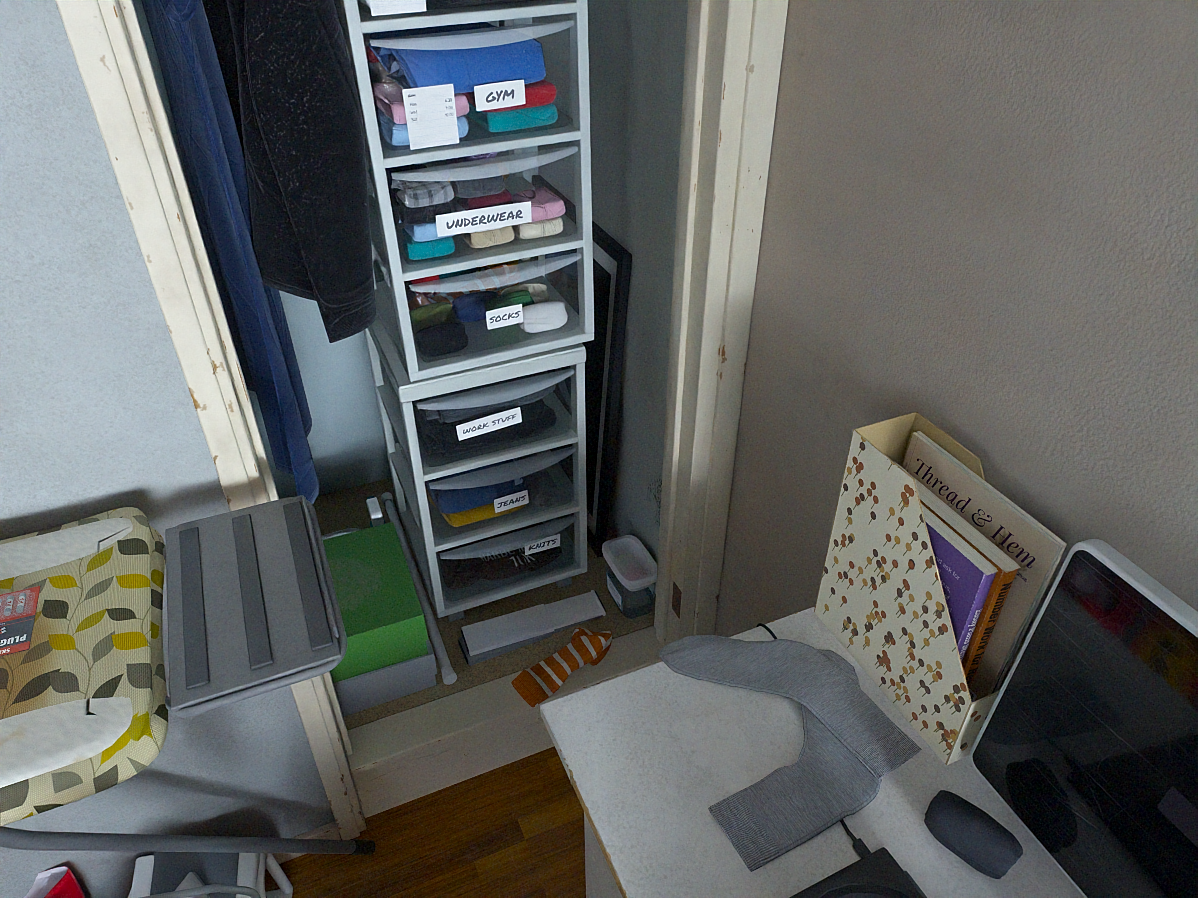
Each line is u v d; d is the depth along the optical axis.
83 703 0.796
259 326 1.354
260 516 1.034
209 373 1.011
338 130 1.146
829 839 0.871
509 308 1.443
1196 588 0.740
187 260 0.939
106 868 1.424
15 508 1.026
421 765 1.636
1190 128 0.654
